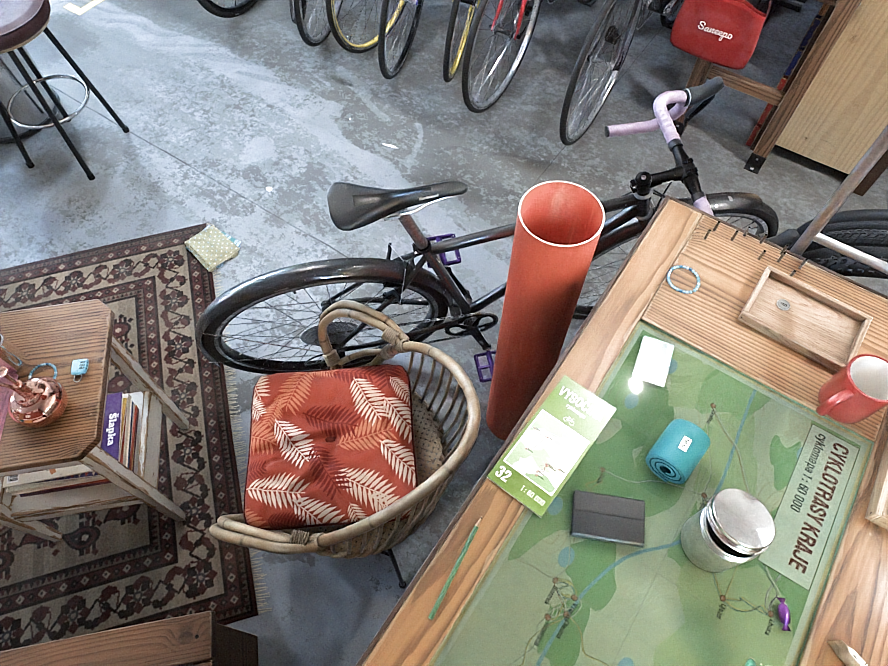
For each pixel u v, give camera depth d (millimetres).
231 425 2010
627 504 923
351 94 2826
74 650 1301
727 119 2726
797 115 2420
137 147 2667
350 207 1237
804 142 2483
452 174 2567
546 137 2674
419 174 2568
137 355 2141
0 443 1273
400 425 1521
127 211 2482
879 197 2489
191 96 2832
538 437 989
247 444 1980
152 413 1732
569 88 2192
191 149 2657
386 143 2662
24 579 1771
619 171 2569
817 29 2148
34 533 1720
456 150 2637
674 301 1124
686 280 1147
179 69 2931
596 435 989
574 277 1215
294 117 2751
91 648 1302
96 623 1711
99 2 3216
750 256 1174
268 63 2946
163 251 2371
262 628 1707
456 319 1875
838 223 1319
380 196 1253
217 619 1715
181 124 2737
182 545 1817
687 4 2219
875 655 833
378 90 2838
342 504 1432
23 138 2696
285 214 2465
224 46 3017
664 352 1070
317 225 2435
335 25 2647
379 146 2653
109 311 1436
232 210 2478
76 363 1352
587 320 1105
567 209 1258
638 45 2994
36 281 2305
